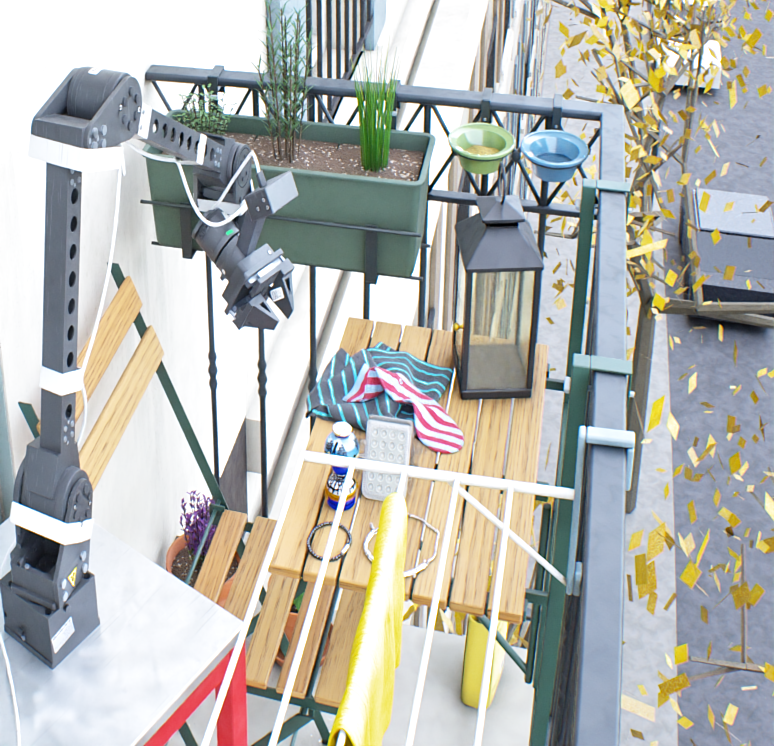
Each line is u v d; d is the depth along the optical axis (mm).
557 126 1979
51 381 1444
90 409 2125
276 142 2152
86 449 1866
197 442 2167
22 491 1476
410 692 2394
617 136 1873
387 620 1269
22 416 1856
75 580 1481
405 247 1983
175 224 2141
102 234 2116
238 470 3167
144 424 2410
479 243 1777
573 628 1671
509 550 1585
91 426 2136
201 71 2233
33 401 1891
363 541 1632
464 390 1849
